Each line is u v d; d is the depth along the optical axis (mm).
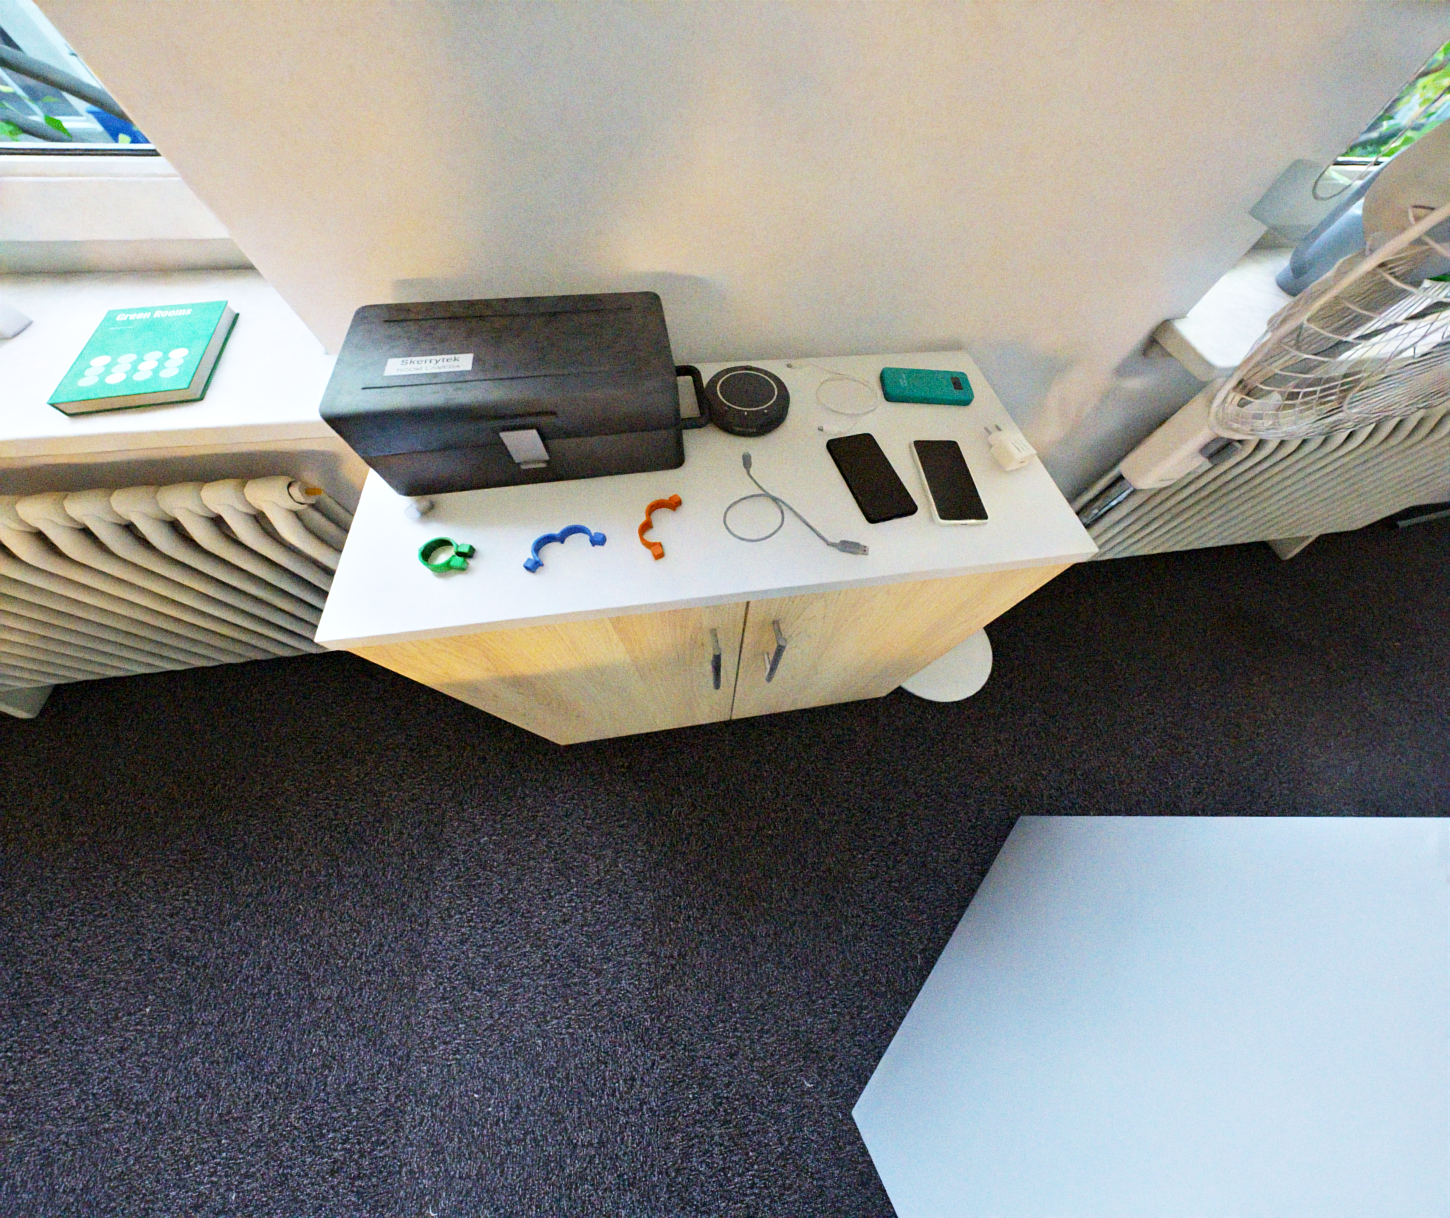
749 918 978
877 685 1036
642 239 517
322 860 988
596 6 367
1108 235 598
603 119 425
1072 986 660
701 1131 818
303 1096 812
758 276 574
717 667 567
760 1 378
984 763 1168
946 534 520
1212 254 645
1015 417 886
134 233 591
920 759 1164
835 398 630
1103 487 1086
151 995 867
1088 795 1143
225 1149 776
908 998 926
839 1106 843
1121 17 420
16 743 1068
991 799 1125
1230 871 596
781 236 537
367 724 1132
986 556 507
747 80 417
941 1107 690
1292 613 1455
